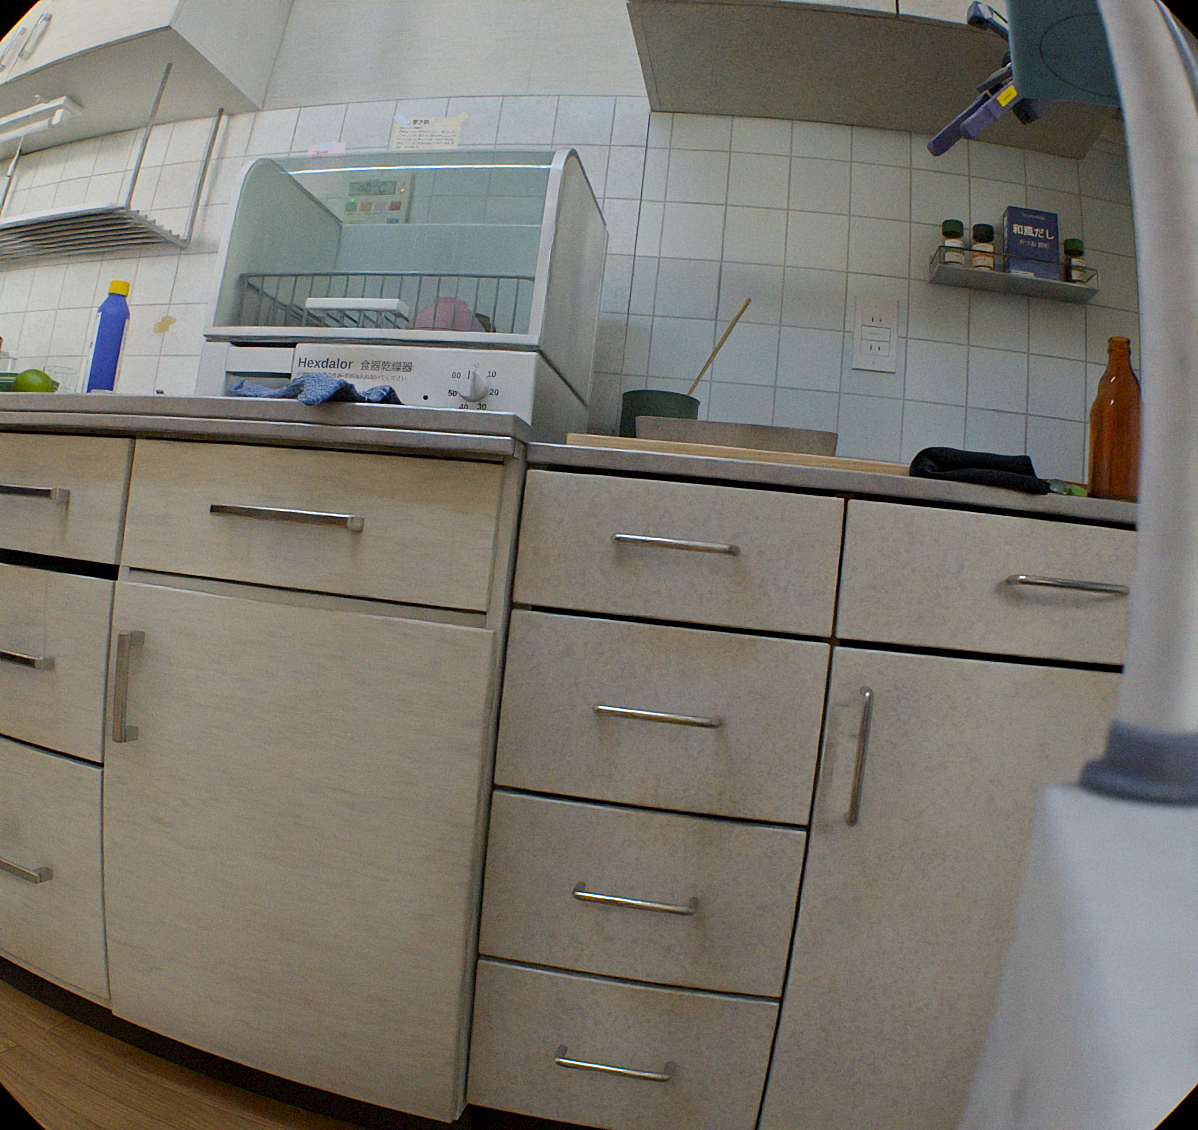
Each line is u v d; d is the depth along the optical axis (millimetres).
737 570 869
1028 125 1285
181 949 909
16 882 954
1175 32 309
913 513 847
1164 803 241
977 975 813
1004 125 1305
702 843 862
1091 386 1339
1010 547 831
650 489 886
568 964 875
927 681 837
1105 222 1343
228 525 923
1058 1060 115
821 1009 835
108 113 1551
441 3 1547
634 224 1461
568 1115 867
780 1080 836
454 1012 859
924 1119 809
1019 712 822
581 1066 833
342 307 1027
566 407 1196
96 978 931
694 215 1450
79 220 1419
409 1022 865
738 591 868
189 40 1302
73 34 1277
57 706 950
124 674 896
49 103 1441
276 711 901
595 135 1479
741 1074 843
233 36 1427
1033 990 175
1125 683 267
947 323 1380
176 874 913
